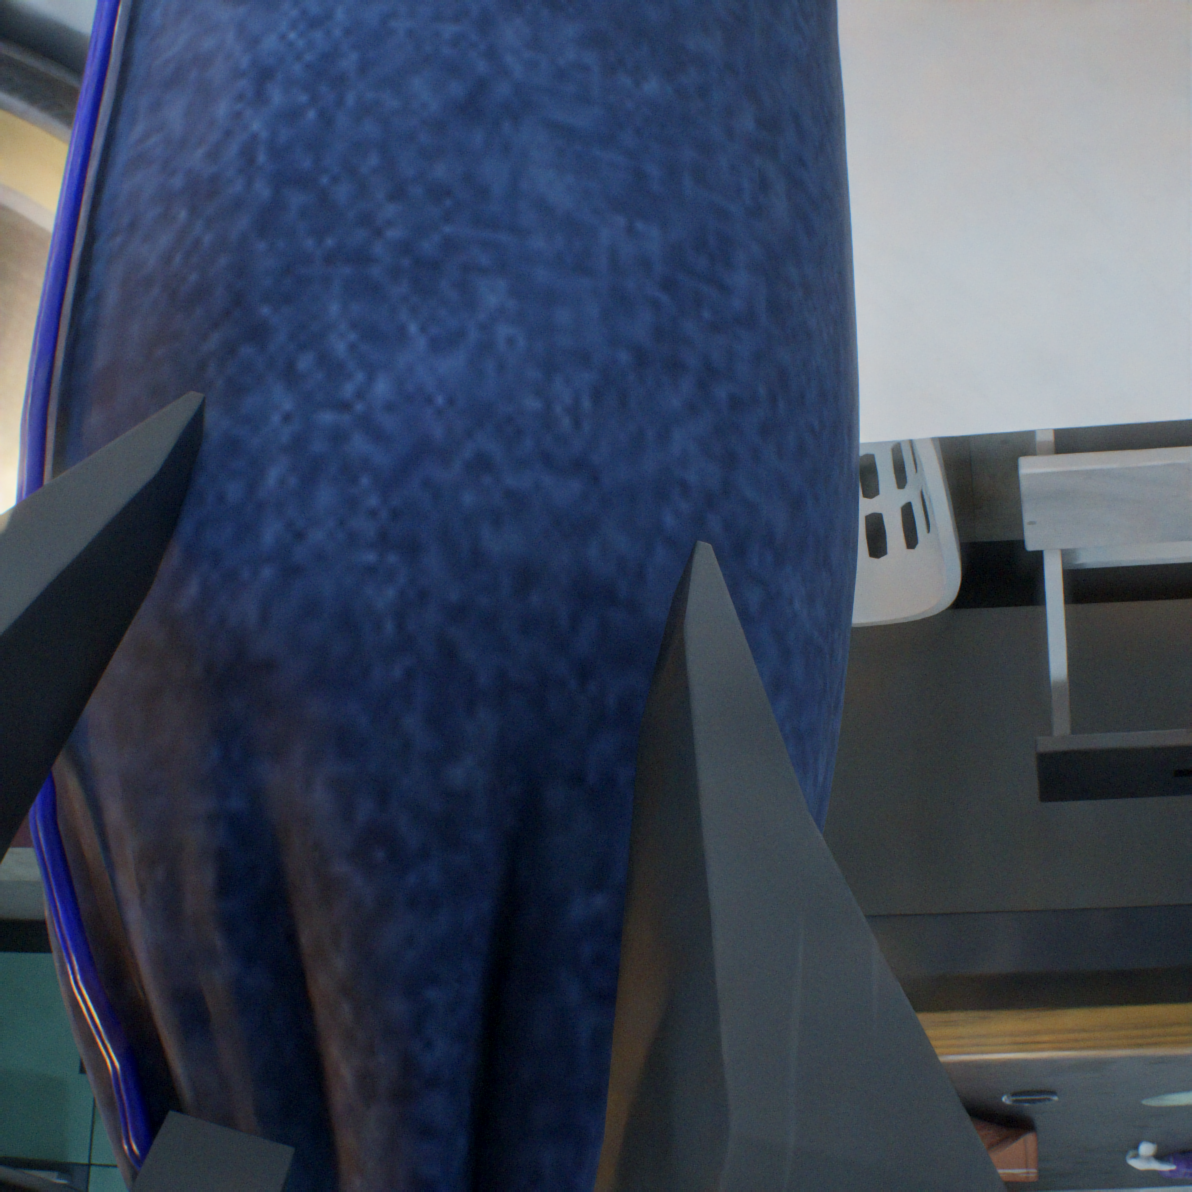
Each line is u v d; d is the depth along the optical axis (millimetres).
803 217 236
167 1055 192
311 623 188
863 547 2335
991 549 2716
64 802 201
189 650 189
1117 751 2023
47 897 195
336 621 188
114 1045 192
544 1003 189
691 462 208
